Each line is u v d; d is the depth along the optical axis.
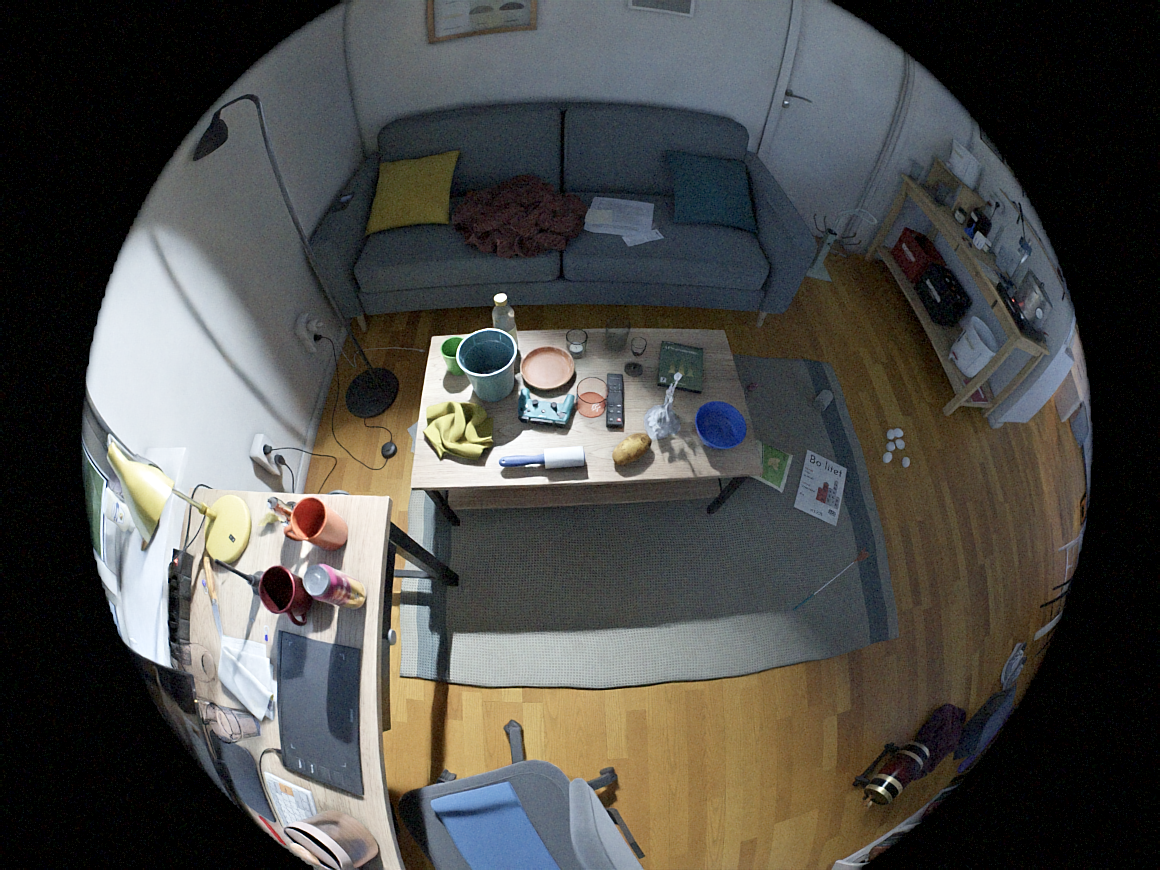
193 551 0.669
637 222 1.643
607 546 1.480
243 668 0.559
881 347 2.023
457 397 1.238
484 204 1.544
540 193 1.547
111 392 0.464
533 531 1.493
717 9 1.092
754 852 0.923
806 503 1.573
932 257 2.036
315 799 0.467
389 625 0.767
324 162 1.386
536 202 1.576
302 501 0.659
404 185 1.516
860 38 0.960
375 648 0.641
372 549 0.723
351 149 1.596
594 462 1.162
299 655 0.605
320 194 1.433
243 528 0.695
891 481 1.643
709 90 1.566
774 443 1.697
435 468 1.133
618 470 1.155
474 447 1.128
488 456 1.157
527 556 1.451
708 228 1.670
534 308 1.979
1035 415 1.954
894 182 1.854
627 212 1.679
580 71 1.499
